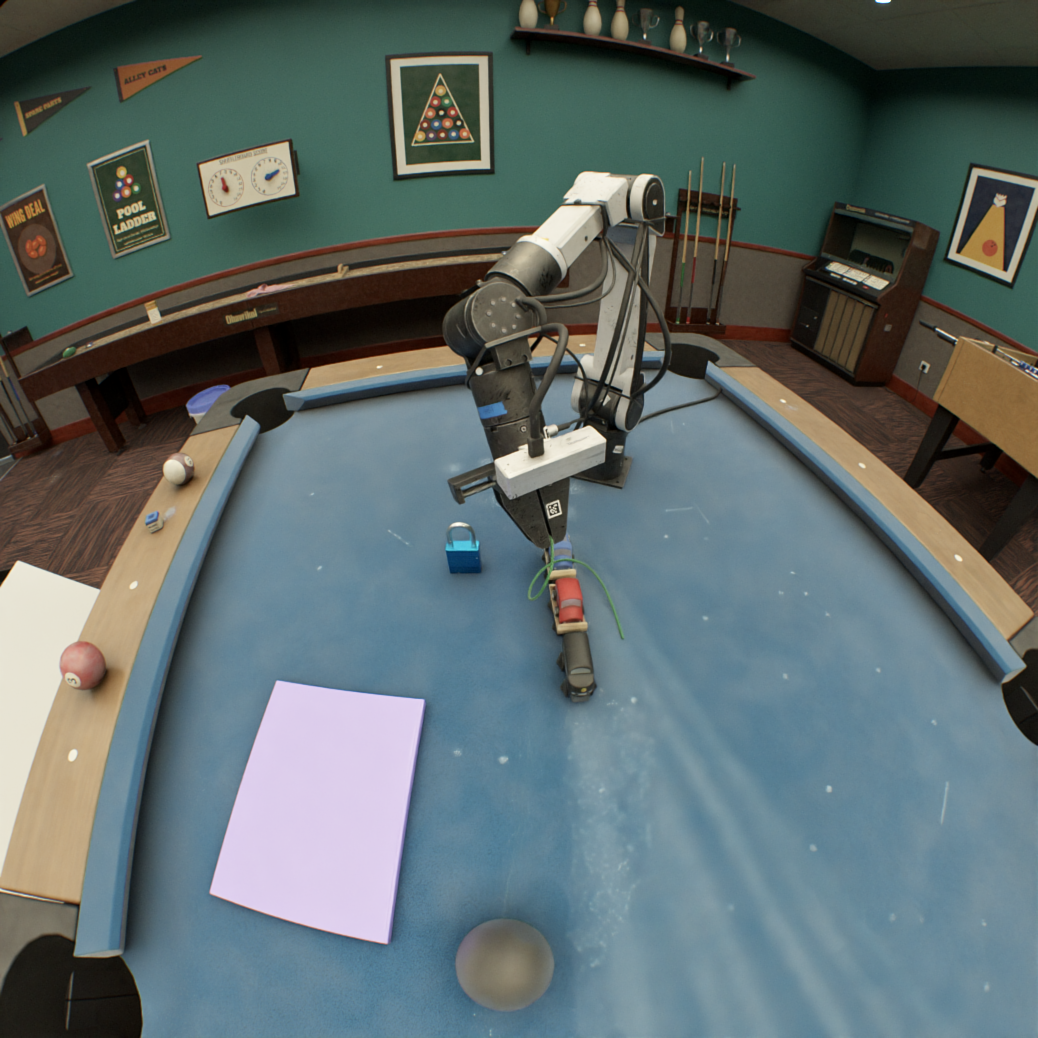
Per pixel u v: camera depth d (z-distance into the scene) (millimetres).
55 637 437
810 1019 172
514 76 1923
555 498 424
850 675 412
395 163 2161
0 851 217
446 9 1531
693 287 3234
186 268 2166
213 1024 161
